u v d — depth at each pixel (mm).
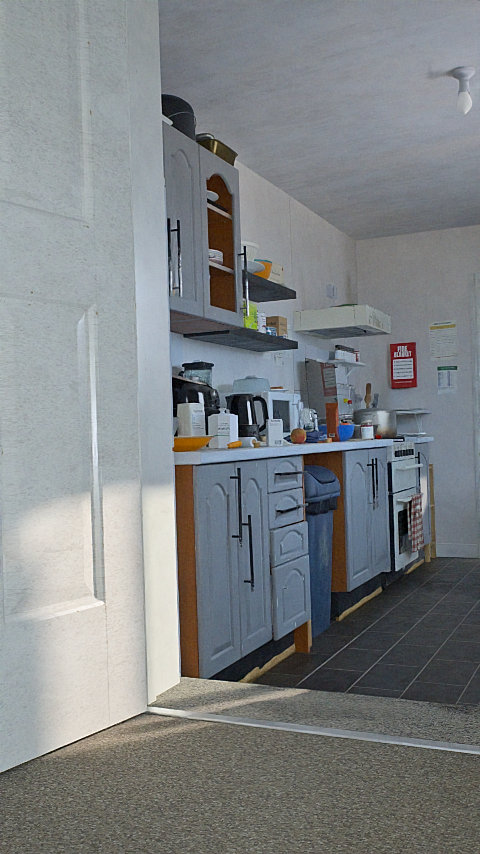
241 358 4564
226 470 2996
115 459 1630
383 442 4817
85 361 1588
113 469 1625
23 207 1469
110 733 1586
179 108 3424
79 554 1553
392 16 3036
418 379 6428
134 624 1660
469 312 6267
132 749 1501
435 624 4163
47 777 1388
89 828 1201
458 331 6301
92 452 1595
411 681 3234
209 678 2966
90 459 1591
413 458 5641
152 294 1843
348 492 4300
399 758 1421
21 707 1429
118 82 1669
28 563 1456
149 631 1763
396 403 6499
